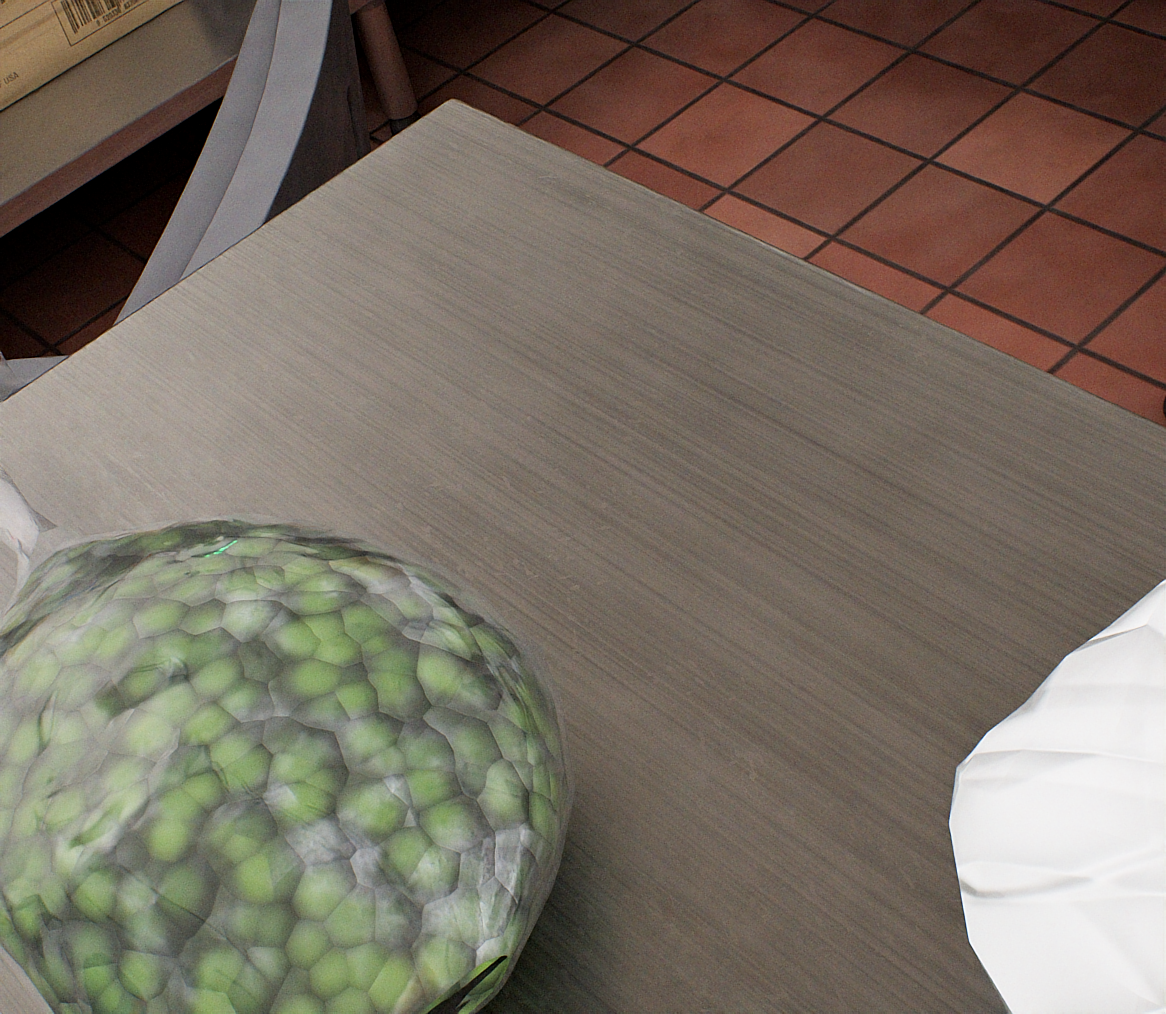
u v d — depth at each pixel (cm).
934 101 210.6
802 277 51.4
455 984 33.8
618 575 45.0
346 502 48.8
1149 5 215.2
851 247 195.4
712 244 53.3
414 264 55.6
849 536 44.3
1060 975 28.5
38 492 51.7
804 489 45.7
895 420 46.8
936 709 40.3
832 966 36.5
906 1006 35.6
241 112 81.4
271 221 58.7
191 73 200.9
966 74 213.0
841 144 208.5
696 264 52.8
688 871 38.7
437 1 249.8
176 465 51.3
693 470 47.0
